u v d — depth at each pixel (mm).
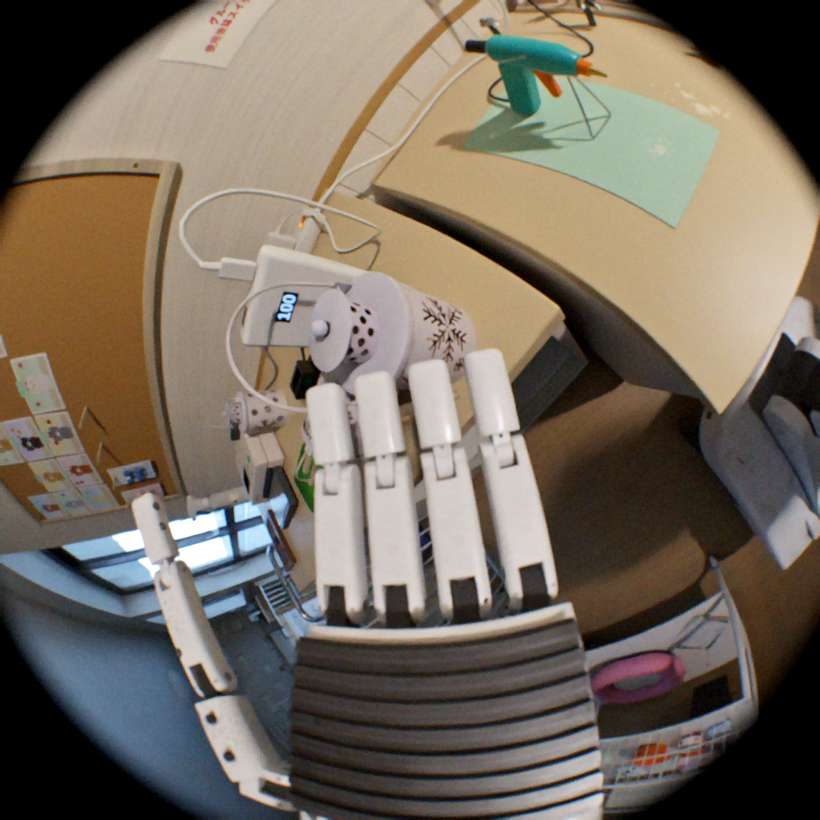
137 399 320
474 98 187
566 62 56
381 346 135
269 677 2492
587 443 821
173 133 105
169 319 295
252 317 136
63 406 186
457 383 201
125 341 246
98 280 157
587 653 618
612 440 758
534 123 157
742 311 87
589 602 799
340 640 51
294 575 593
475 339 184
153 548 60
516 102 144
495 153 198
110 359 238
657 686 328
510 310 165
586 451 825
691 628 346
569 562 874
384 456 89
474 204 232
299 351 375
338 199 282
